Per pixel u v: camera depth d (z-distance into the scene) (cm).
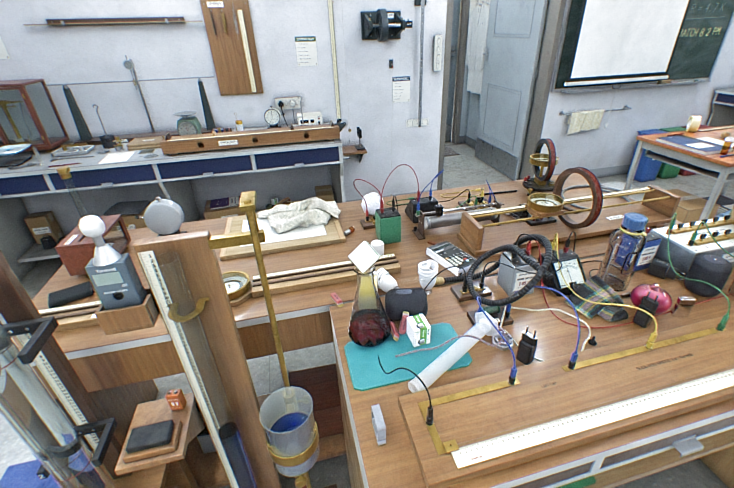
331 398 137.2
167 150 225.2
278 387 175.7
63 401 79.9
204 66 261.1
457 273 111.8
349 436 97.5
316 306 102.1
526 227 132.2
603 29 308.1
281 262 121.6
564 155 373.8
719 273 95.7
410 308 92.0
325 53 276.5
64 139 251.6
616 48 319.0
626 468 101.6
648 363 78.6
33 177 211.9
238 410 86.9
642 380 75.0
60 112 252.7
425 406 71.0
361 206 157.6
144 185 287.6
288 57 271.6
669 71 357.2
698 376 75.4
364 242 81.1
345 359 85.6
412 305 91.9
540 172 159.9
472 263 113.5
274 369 185.0
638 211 140.8
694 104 385.3
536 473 63.3
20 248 261.8
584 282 100.5
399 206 156.7
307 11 261.3
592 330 91.6
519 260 100.4
